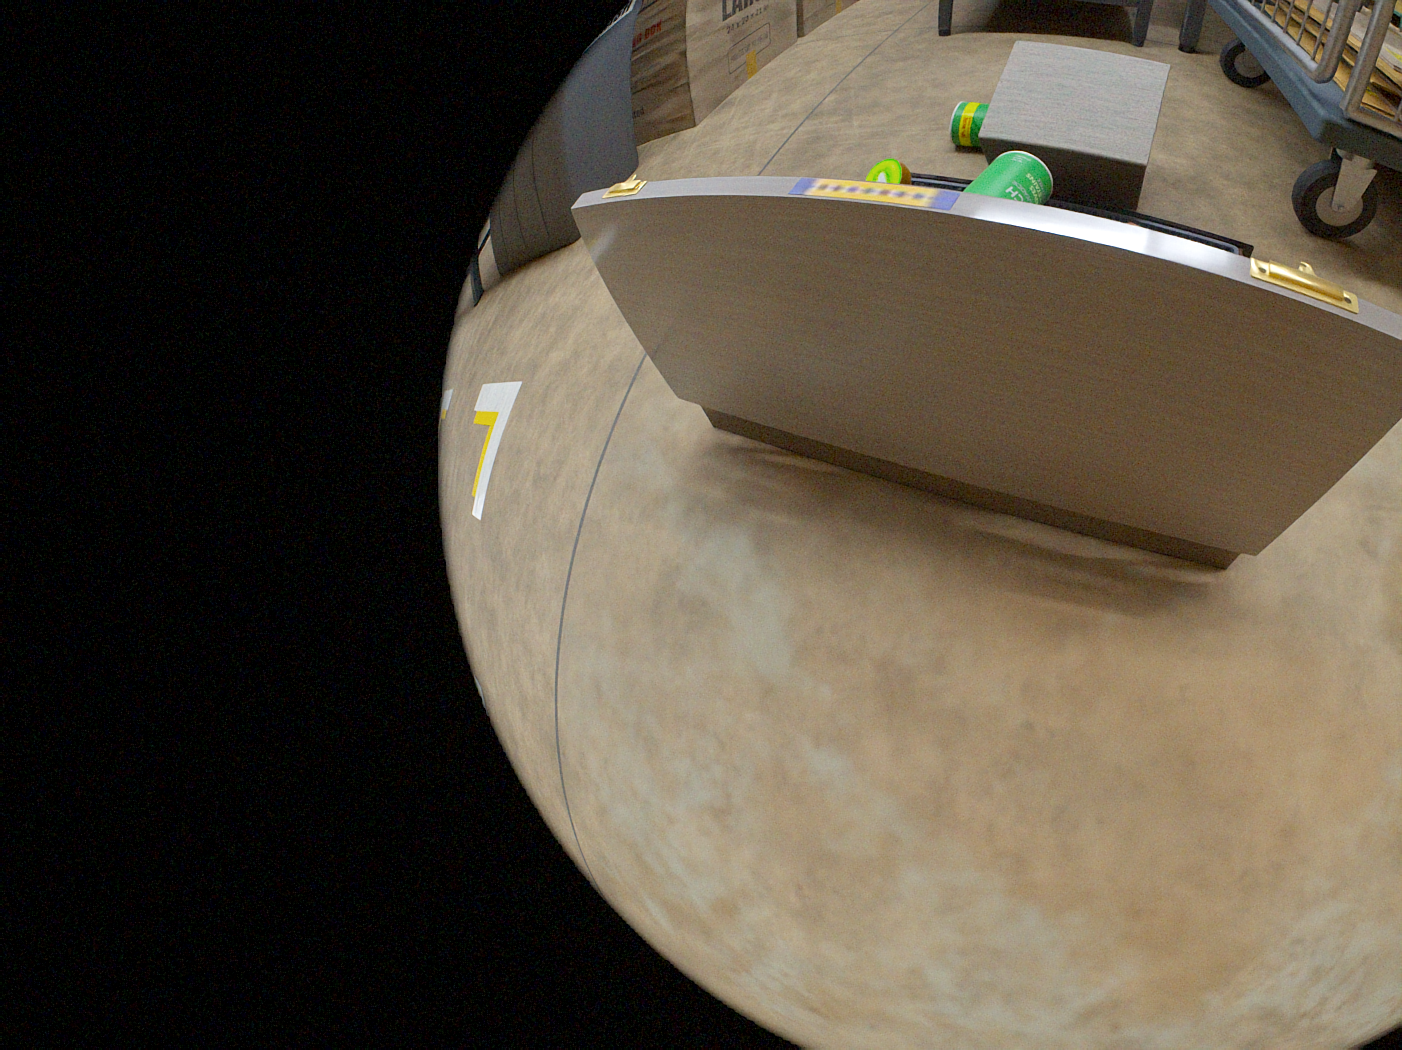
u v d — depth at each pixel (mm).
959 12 1125
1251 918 296
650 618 350
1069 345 233
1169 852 325
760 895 257
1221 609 422
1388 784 354
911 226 191
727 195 185
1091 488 342
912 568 410
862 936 260
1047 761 352
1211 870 318
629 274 242
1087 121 531
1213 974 267
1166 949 281
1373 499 489
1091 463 316
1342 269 664
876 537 418
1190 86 927
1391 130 469
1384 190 827
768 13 804
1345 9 370
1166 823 336
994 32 1019
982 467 352
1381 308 186
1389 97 542
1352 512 479
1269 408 237
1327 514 475
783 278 229
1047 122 531
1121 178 576
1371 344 188
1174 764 359
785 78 860
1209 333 208
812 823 302
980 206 186
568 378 447
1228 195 711
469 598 262
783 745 327
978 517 437
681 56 587
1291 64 563
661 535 387
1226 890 310
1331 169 595
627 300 268
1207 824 337
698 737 313
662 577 370
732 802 294
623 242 216
